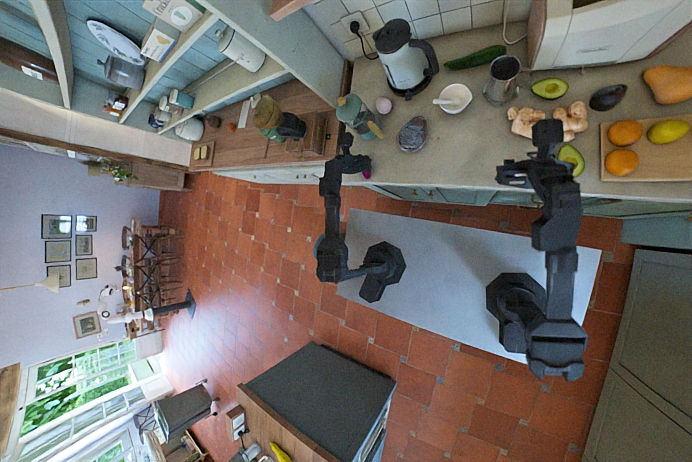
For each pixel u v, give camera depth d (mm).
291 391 1371
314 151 921
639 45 391
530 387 1188
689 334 632
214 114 1550
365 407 1311
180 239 3985
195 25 510
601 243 1044
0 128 1638
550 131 328
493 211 1361
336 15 670
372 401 1369
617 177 450
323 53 792
